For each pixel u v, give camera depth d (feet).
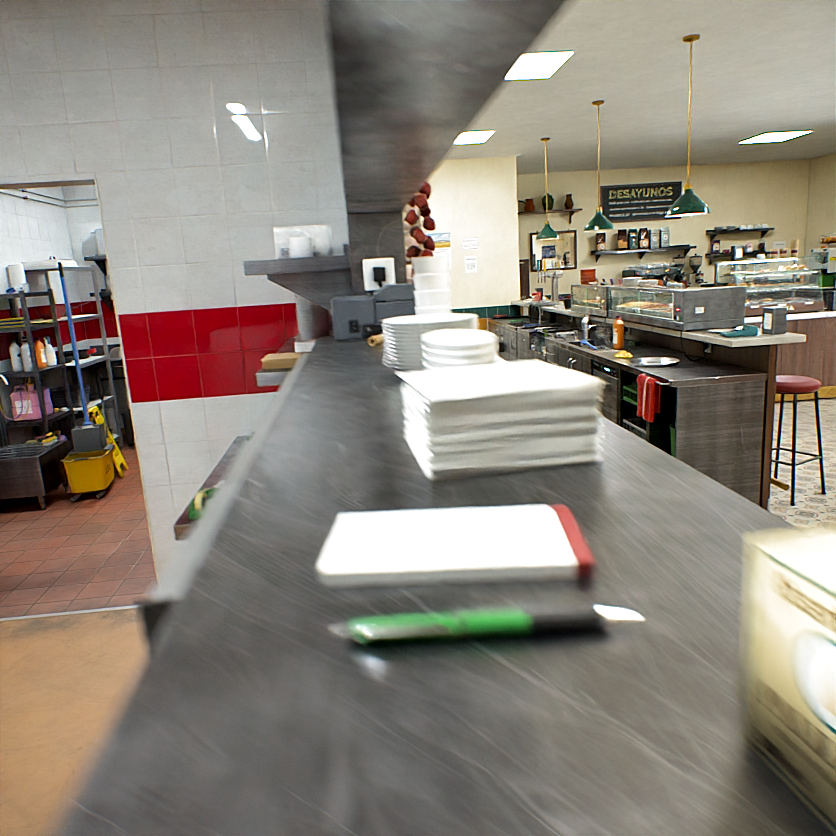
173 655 1.031
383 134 2.627
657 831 0.661
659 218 34.679
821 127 25.948
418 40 1.571
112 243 9.615
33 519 15.984
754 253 34.842
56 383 21.207
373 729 0.835
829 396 22.874
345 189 4.272
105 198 9.484
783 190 35.042
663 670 0.915
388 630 1.010
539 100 18.601
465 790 0.729
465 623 1.017
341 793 0.736
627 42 14.026
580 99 18.797
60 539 14.579
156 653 1.040
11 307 18.699
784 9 12.669
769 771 0.727
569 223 34.374
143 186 9.496
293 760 0.791
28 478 16.332
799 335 12.142
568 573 1.201
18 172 9.317
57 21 8.980
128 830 0.704
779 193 35.056
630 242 34.378
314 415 2.730
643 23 12.933
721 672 0.903
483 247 28.321
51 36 9.010
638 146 27.652
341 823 0.696
